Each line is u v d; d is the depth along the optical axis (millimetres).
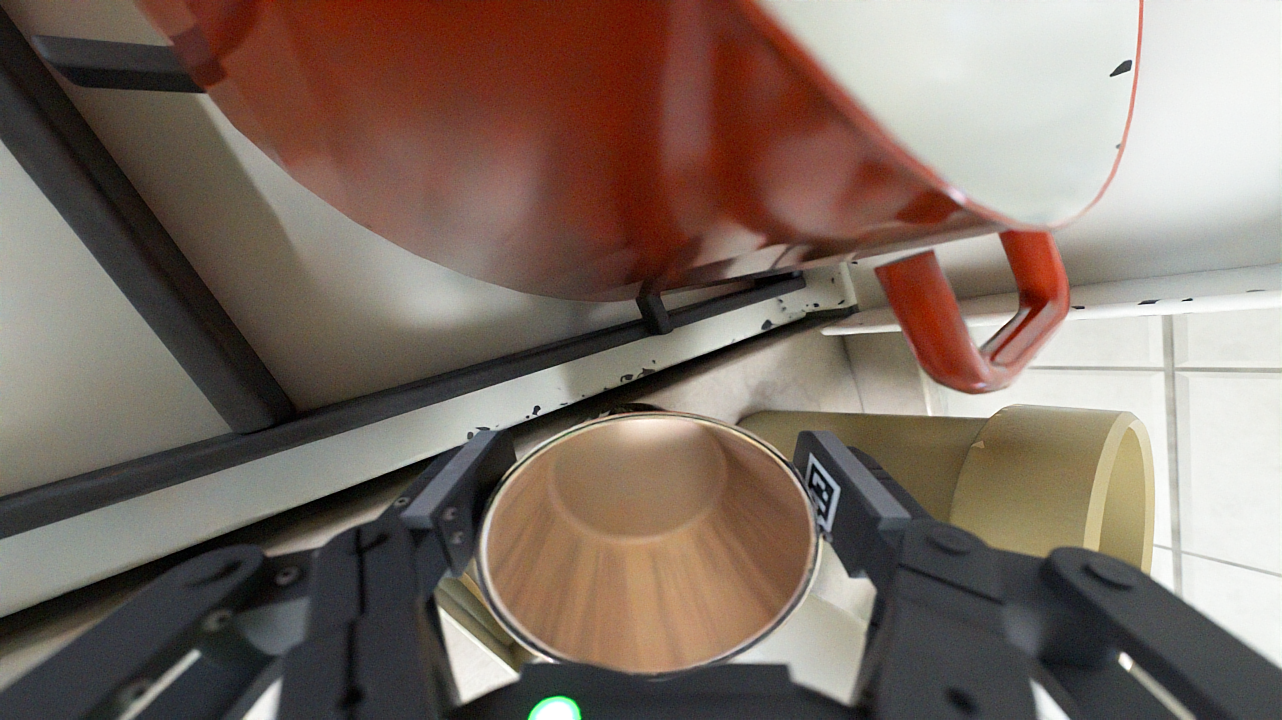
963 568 57
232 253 131
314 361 142
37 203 110
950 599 52
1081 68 111
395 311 156
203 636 51
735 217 57
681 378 228
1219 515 209
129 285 97
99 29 115
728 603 102
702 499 154
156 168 121
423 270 161
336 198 98
